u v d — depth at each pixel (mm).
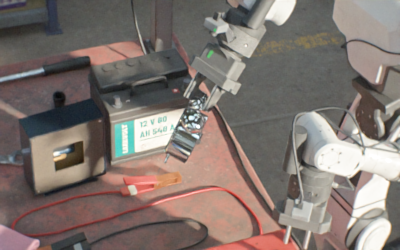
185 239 2495
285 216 2217
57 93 2821
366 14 2412
